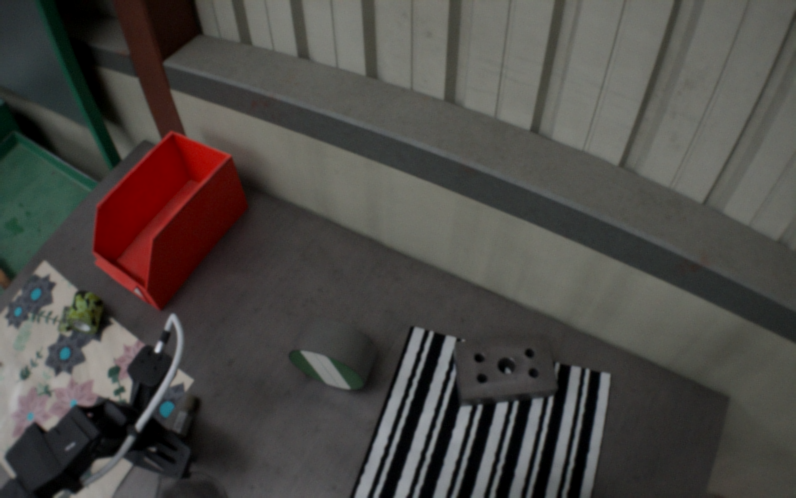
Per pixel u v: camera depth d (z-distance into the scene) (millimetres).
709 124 514
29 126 1479
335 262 823
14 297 777
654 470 614
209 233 817
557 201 598
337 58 743
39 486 375
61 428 420
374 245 842
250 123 793
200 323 758
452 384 703
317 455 644
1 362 697
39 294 782
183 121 894
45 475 383
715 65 458
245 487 614
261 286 797
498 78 632
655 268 588
